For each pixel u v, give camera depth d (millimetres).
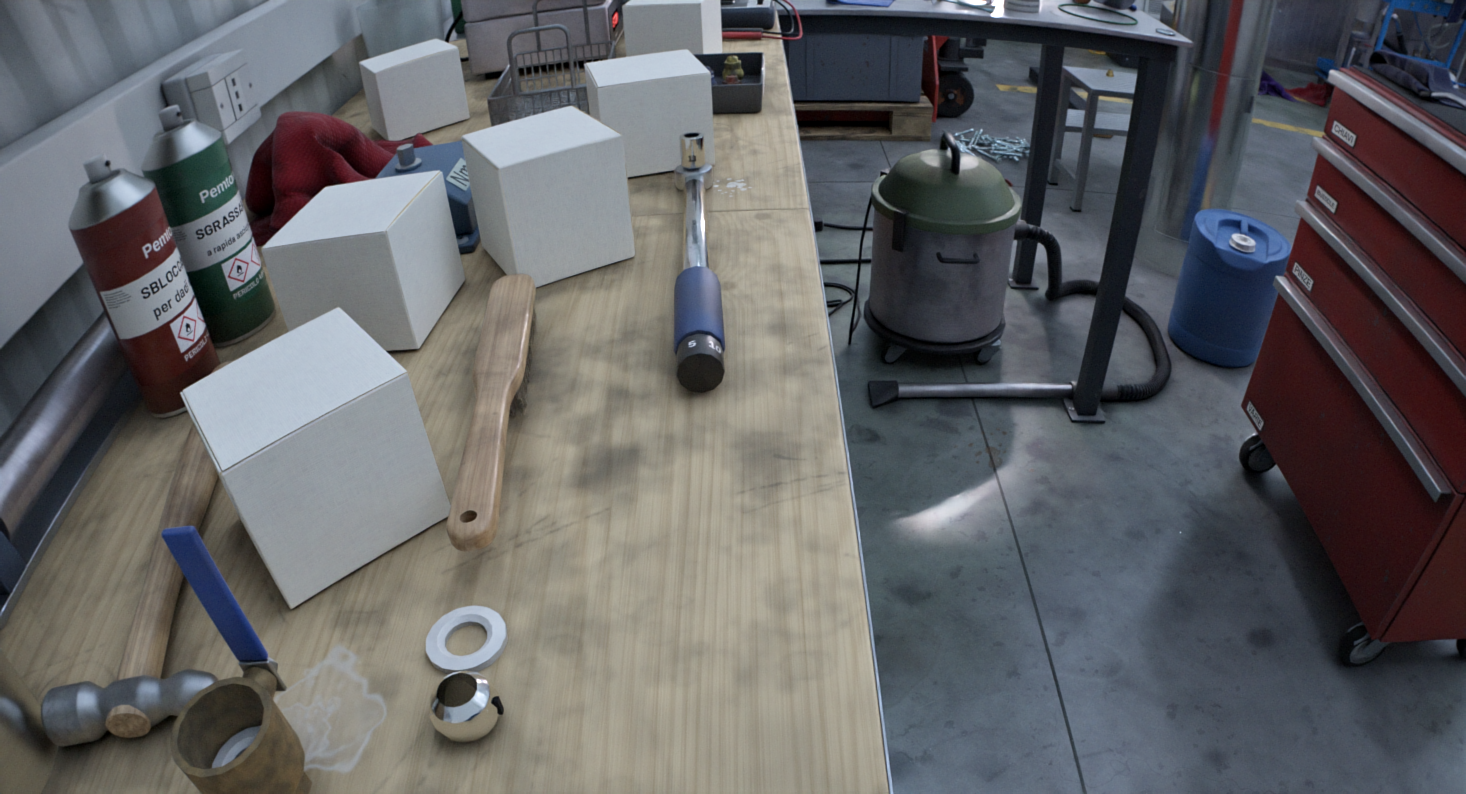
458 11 1255
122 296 474
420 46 881
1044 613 1591
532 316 585
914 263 1868
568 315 600
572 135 580
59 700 356
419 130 896
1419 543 1216
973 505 1772
